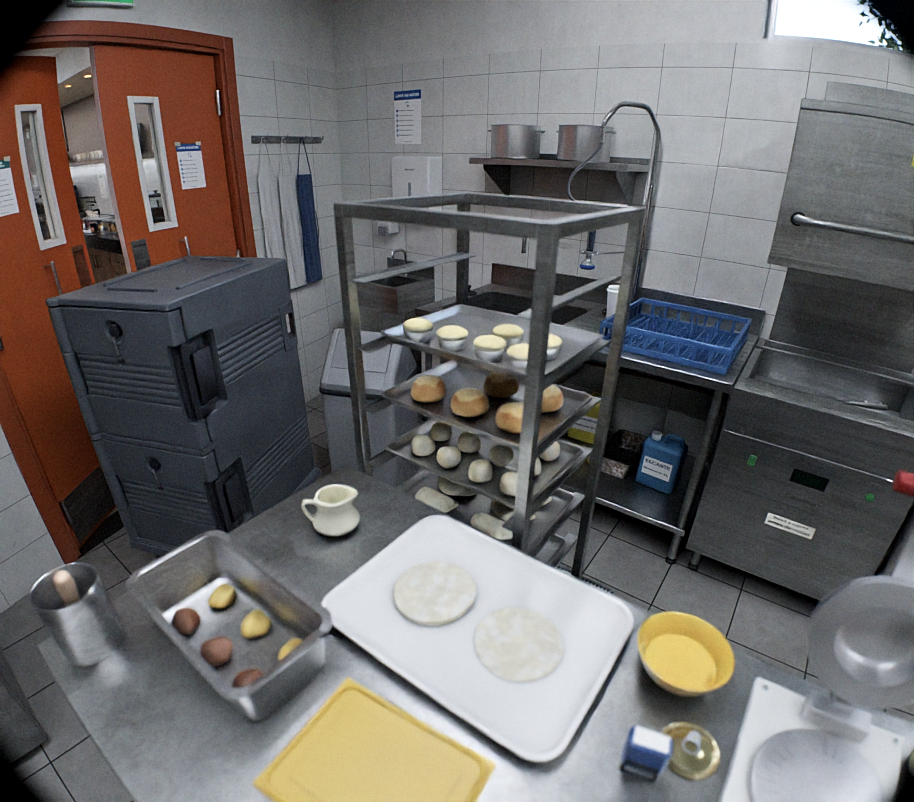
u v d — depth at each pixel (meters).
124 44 1.795
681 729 0.645
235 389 1.719
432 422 1.375
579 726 0.655
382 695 0.692
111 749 0.585
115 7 1.665
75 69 3.717
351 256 0.991
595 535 2.324
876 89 1.541
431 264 1.166
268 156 2.685
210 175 2.404
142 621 0.780
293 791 0.483
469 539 0.974
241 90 2.397
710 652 0.723
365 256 3.476
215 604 0.801
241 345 1.727
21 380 1.777
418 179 2.817
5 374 1.696
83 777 1.255
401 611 0.811
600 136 1.985
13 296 1.712
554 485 1.155
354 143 3.154
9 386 1.720
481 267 2.953
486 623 0.801
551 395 1.125
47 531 1.922
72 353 1.522
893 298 1.778
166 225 2.234
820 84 1.703
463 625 0.801
